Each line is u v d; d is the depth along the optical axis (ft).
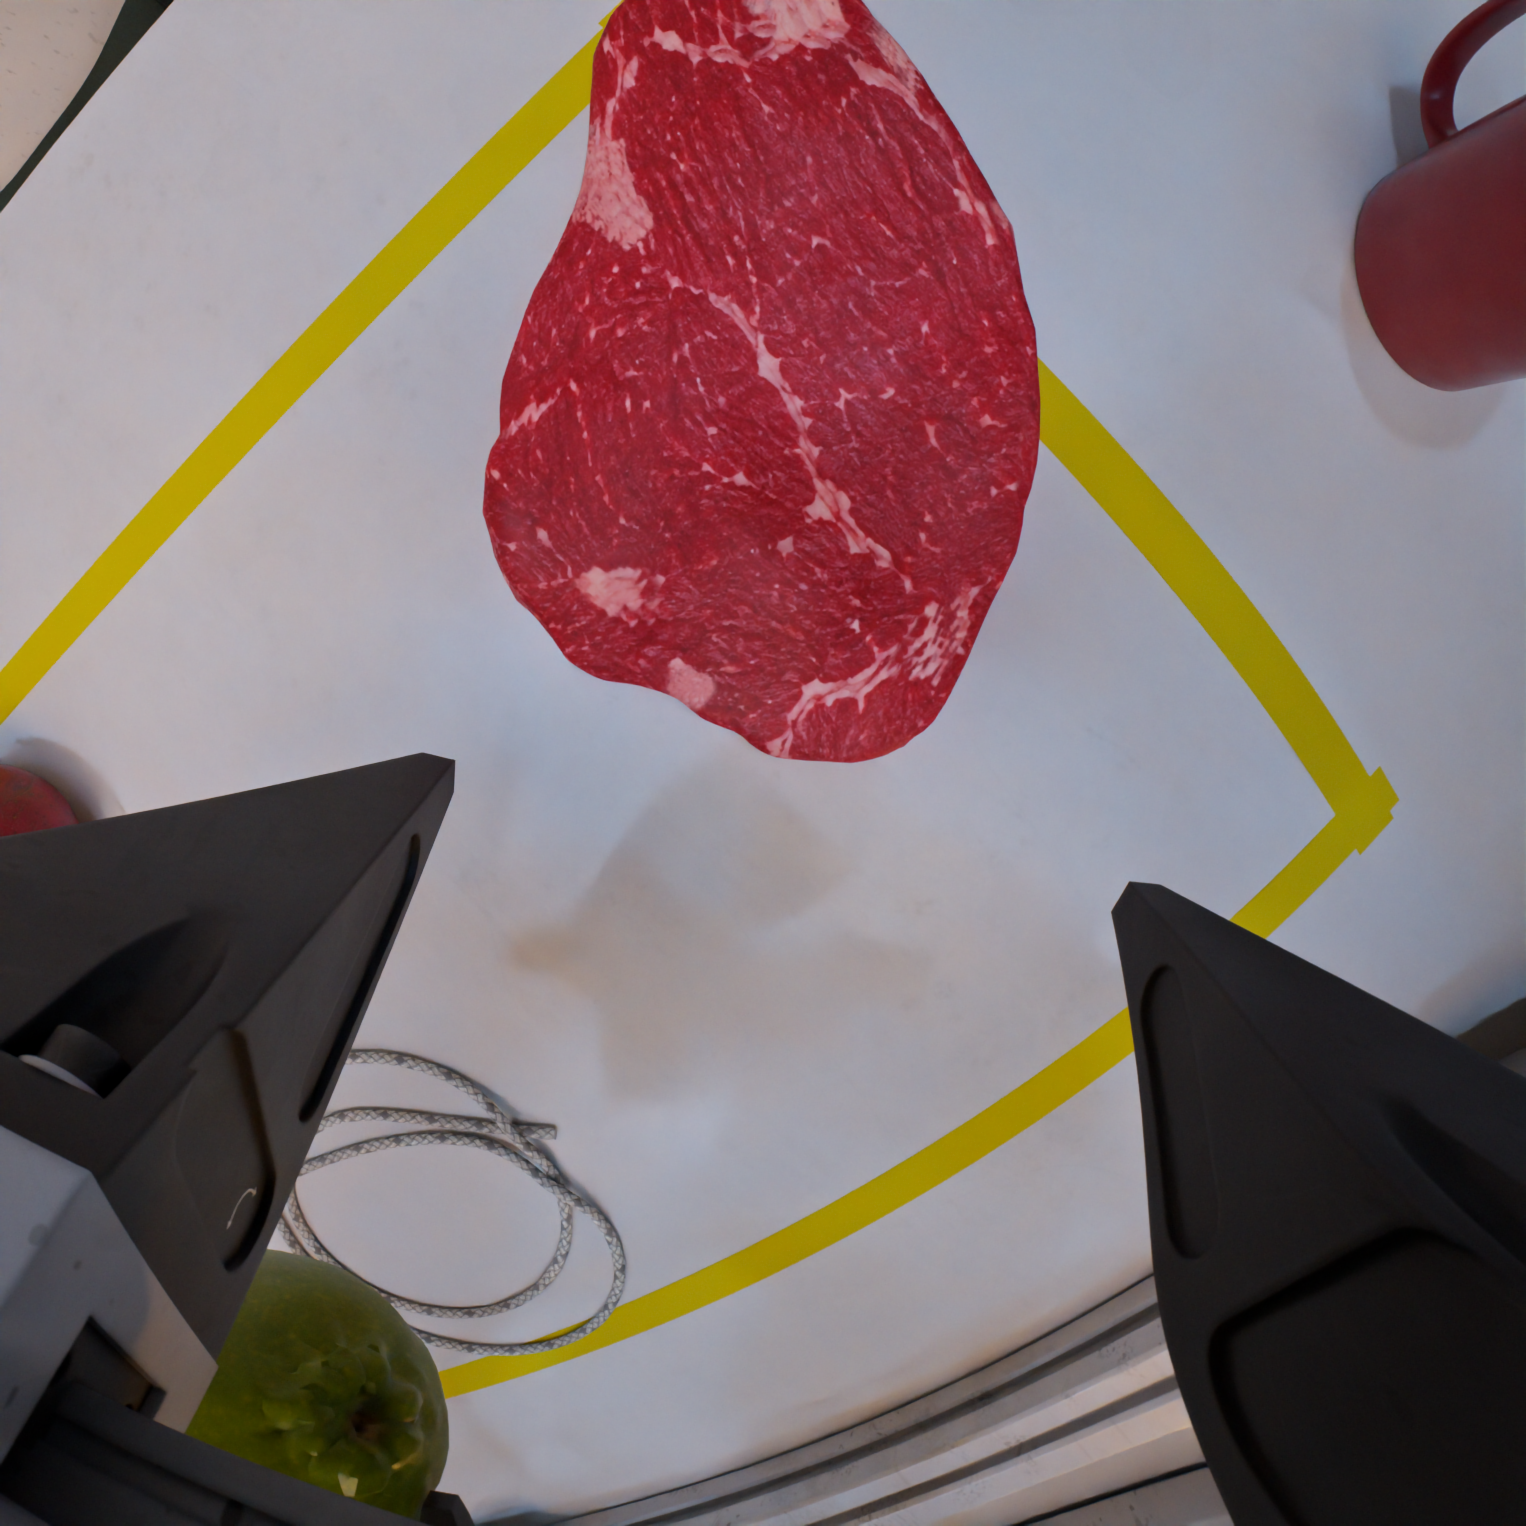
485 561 1.056
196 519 1.181
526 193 1.054
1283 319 0.788
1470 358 0.611
